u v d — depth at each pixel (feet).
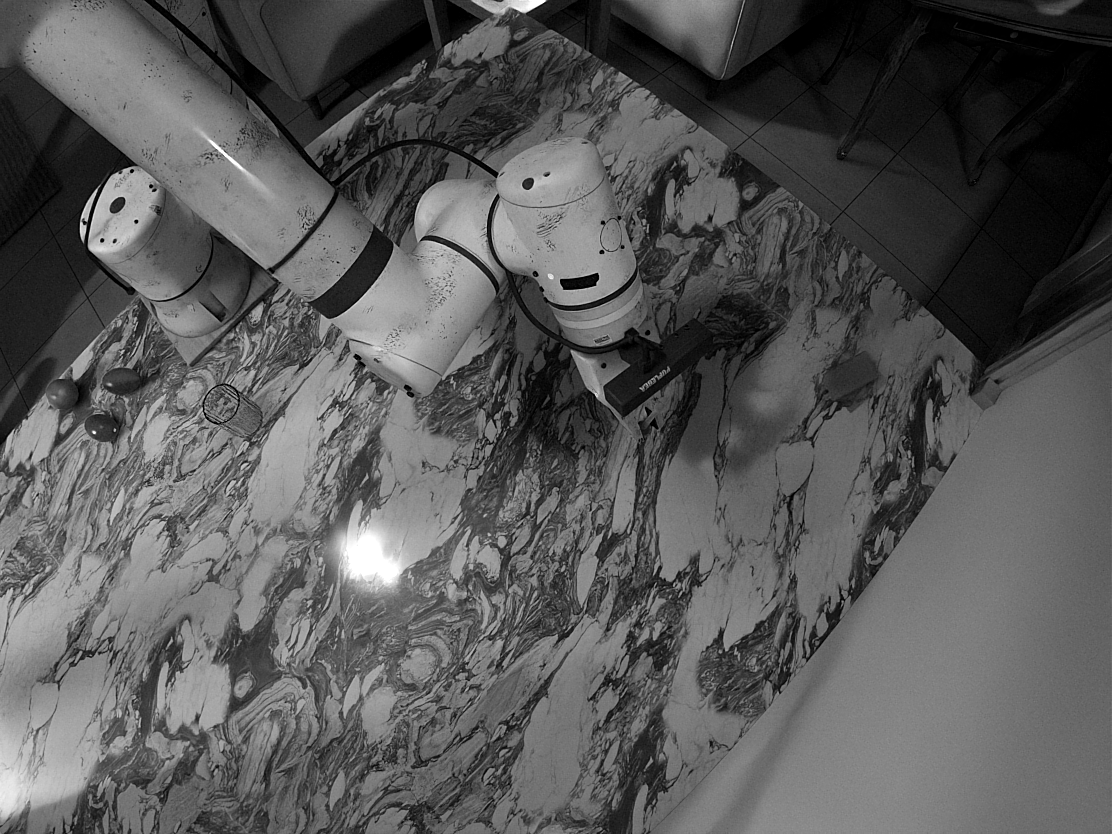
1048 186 6.445
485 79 3.950
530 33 4.078
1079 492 1.767
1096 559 1.452
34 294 6.220
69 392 3.220
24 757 2.761
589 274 1.900
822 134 6.577
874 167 6.451
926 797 1.376
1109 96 6.947
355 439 3.268
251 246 1.665
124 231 2.555
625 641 2.966
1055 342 2.616
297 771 2.791
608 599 3.024
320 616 3.014
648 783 2.767
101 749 2.789
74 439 3.294
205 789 2.749
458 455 3.236
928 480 3.150
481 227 2.017
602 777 2.782
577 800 2.751
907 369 3.330
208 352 3.427
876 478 3.161
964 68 7.004
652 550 3.086
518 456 3.230
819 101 6.727
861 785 1.685
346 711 2.881
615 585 3.042
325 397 3.336
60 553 3.100
